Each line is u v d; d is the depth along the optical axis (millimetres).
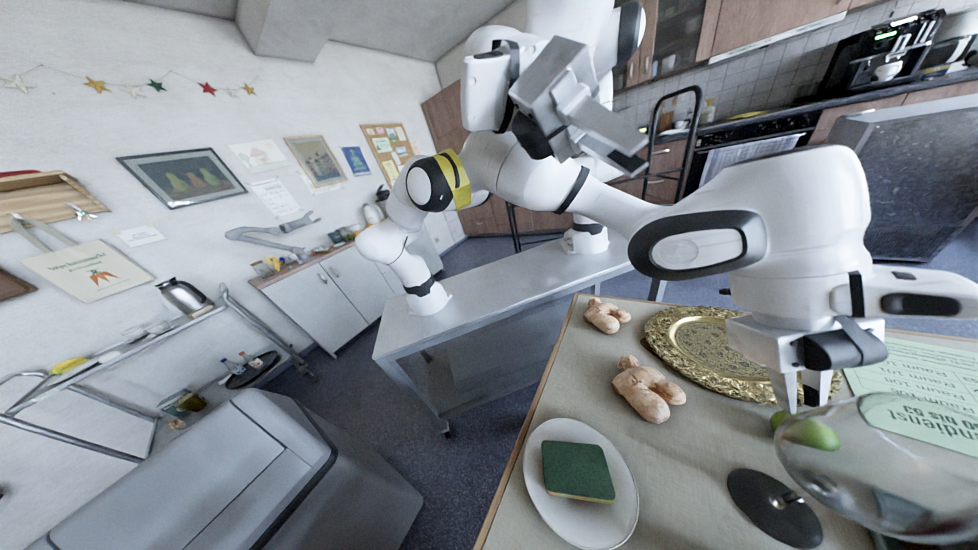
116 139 1132
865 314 175
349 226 2027
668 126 1969
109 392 1202
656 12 1518
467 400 955
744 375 344
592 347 470
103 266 1124
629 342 456
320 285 1644
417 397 817
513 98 200
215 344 1527
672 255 235
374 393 1385
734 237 200
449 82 2844
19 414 1001
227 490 421
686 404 335
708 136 1616
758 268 211
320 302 1657
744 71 1640
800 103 1505
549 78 171
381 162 2368
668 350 408
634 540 239
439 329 695
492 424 1030
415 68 2580
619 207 342
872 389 285
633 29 422
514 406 1075
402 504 739
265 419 496
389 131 2398
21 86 916
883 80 1174
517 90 192
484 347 1076
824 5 1188
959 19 1036
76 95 1027
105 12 1052
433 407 918
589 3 215
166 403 1234
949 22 1062
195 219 1391
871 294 170
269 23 1302
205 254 1444
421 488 887
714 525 232
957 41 1066
